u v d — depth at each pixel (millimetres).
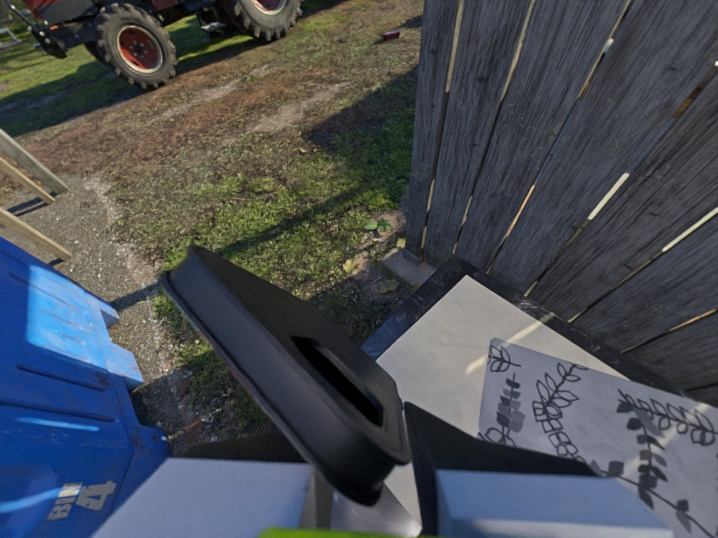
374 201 1698
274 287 138
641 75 467
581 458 269
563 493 55
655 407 285
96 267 1703
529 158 684
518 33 552
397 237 1518
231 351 65
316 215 1699
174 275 75
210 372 1207
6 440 572
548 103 587
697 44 409
